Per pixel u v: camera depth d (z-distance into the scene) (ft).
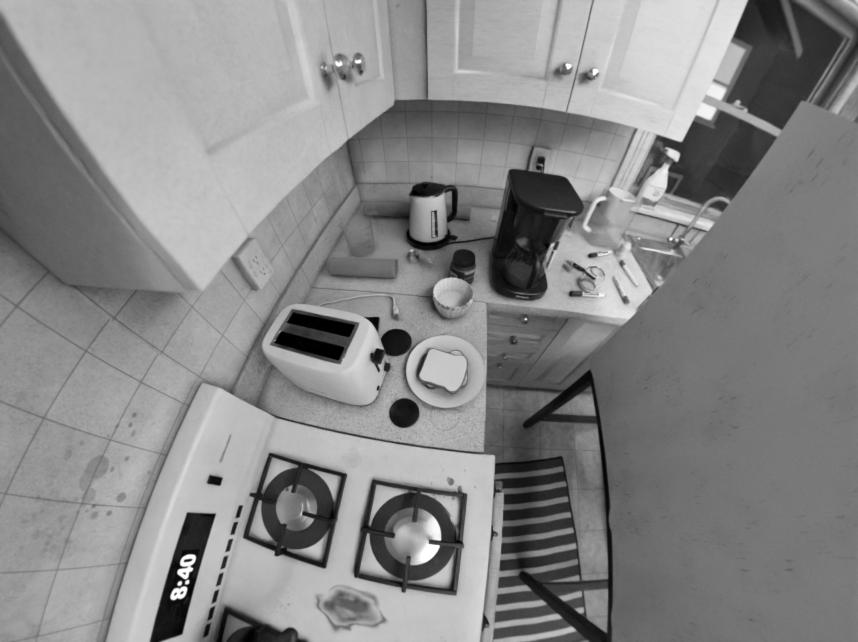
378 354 1.714
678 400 1.294
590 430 4.460
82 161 0.236
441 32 1.434
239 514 1.460
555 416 4.030
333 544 1.422
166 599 0.795
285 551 1.341
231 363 1.774
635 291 2.680
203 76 0.378
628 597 1.144
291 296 2.480
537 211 1.796
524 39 1.376
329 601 1.197
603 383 2.236
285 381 2.181
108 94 0.217
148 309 1.076
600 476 3.926
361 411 2.014
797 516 0.426
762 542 0.521
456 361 2.133
